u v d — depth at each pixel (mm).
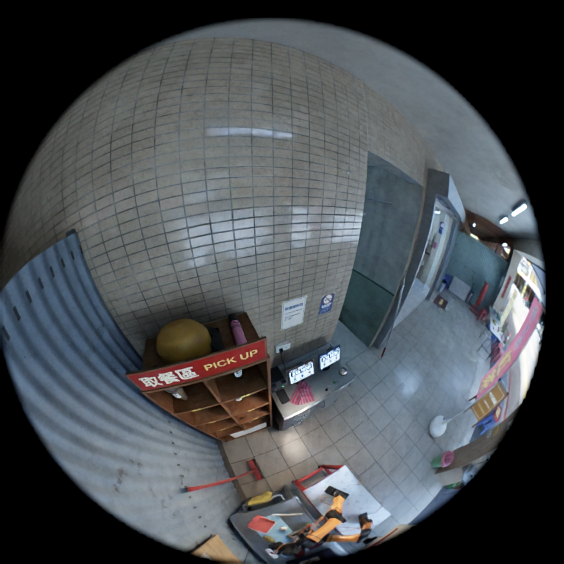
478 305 2578
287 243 816
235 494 773
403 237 1573
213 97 310
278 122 467
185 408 690
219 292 796
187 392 774
